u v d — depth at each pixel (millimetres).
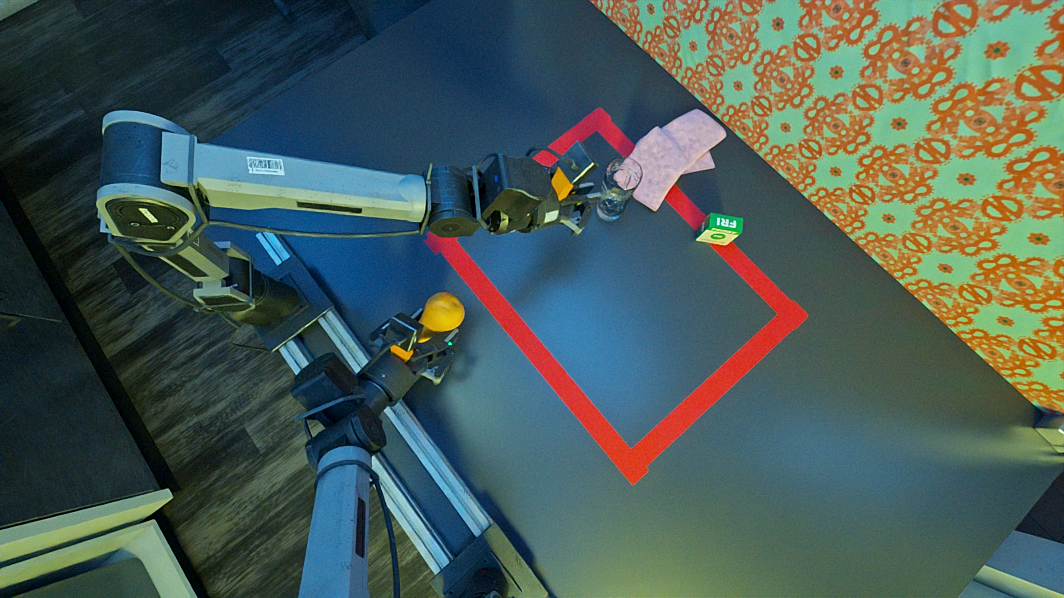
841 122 644
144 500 1179
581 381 706
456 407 696
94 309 1505
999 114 492
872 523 654
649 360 715
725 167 804
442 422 690
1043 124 468
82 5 1834
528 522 654
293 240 768
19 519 907
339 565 306
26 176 1633
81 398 1221
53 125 1689
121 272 1539
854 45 563
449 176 453
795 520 655
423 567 1306
